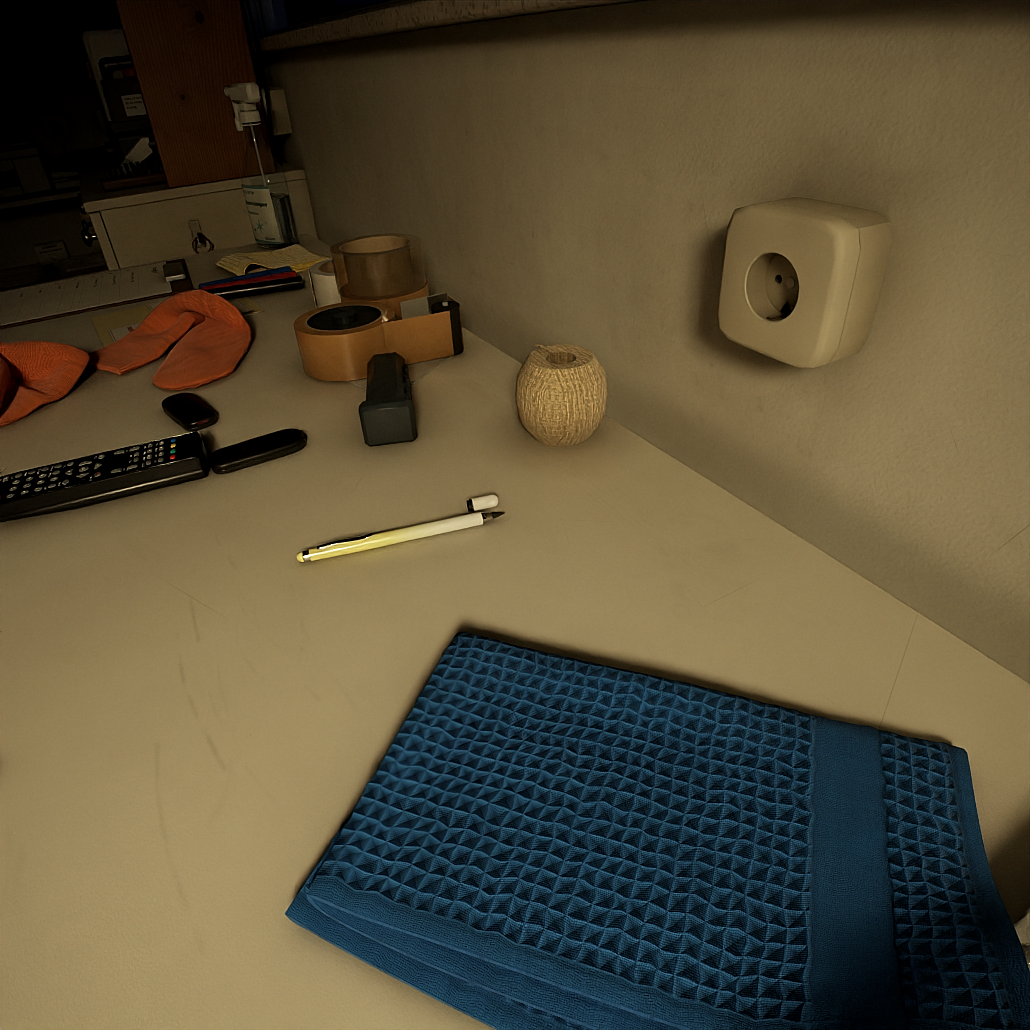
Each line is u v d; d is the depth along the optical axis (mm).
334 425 598
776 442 481
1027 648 366
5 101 2447
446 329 690
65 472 513
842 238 341
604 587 406
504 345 803
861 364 401
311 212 1339
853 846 257
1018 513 347
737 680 342
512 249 712
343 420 605
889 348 381
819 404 438
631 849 262
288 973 240
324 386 670
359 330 650
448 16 602
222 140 1198
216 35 1115
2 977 240
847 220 349
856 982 211
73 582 434
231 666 367
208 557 449
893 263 362
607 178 543
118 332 842
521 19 567
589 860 259
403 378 605
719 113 427
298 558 434
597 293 608
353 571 430
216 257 1148
